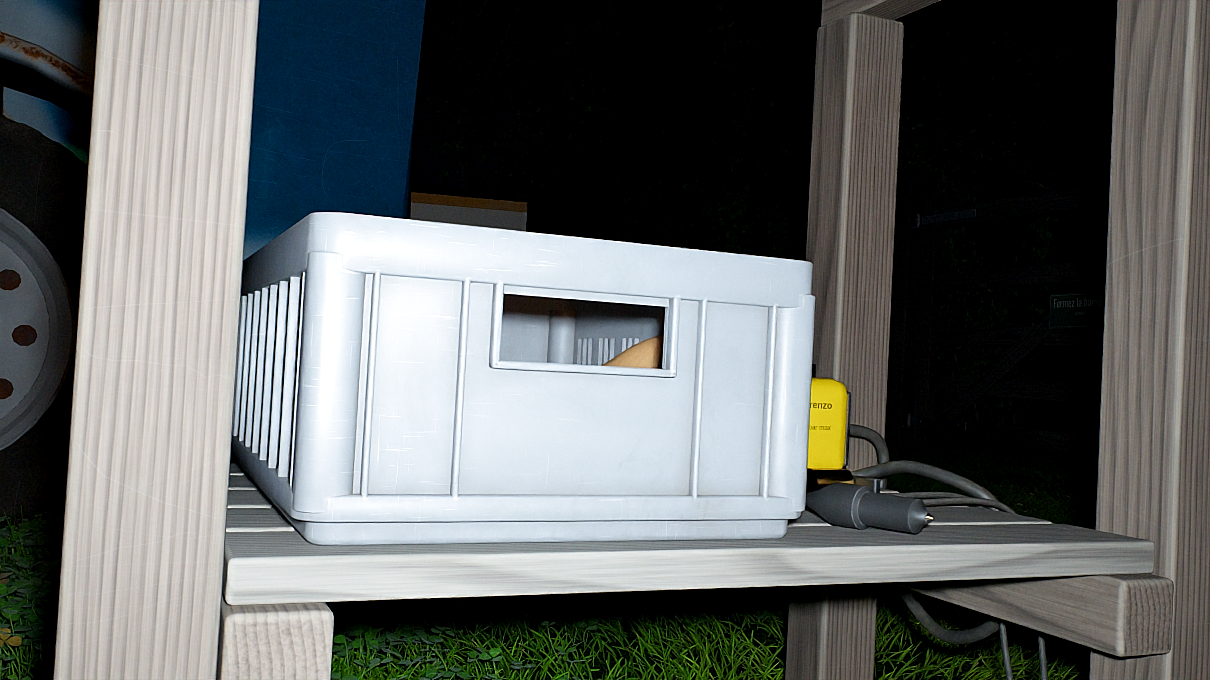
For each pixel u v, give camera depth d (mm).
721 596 1526
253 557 460
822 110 1027
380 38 1785
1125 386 696
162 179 436
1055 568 633
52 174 1567
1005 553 618
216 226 444
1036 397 4252
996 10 9094
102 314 427
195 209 440
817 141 1031
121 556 429
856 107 993
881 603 1586
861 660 992
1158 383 674
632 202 9472
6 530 1517
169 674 436
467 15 11827
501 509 517
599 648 1275
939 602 1606
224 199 445
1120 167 710
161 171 435
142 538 432
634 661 1227
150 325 434
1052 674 1250
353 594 474
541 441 533
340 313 488
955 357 5166
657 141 10283
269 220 1690
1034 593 696
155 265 434
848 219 989
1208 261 672
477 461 520
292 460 507
